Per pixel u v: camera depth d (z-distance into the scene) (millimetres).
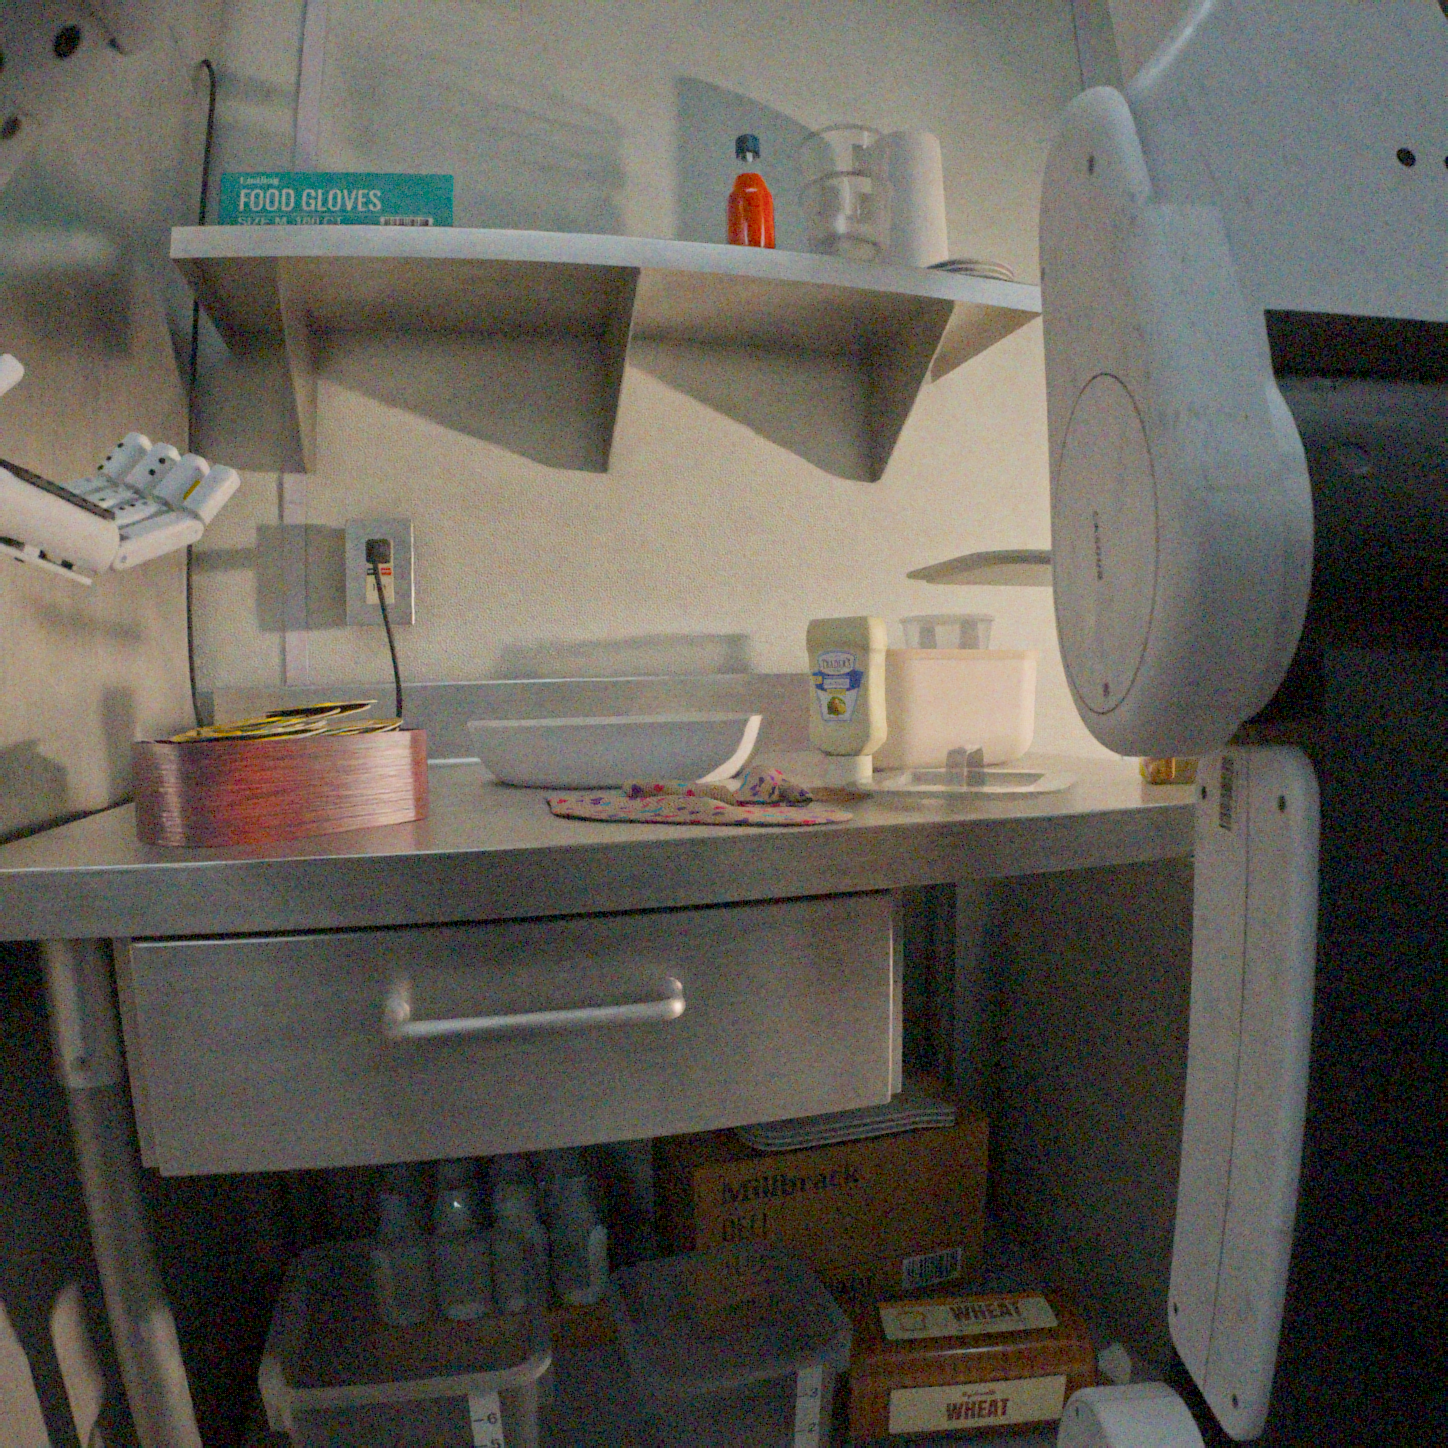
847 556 1338
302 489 1150
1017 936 1292
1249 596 270
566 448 1233
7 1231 528
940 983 1307
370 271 984
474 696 1197
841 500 1331
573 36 1198
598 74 1210
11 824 602
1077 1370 801
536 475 1226
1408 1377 286
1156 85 300
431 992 538
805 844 576
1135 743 324
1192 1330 356
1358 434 276
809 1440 743
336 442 1160
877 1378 806
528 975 551
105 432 788
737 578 1300
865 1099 610
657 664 1279
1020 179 1379
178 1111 504
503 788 876
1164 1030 996
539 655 1240
